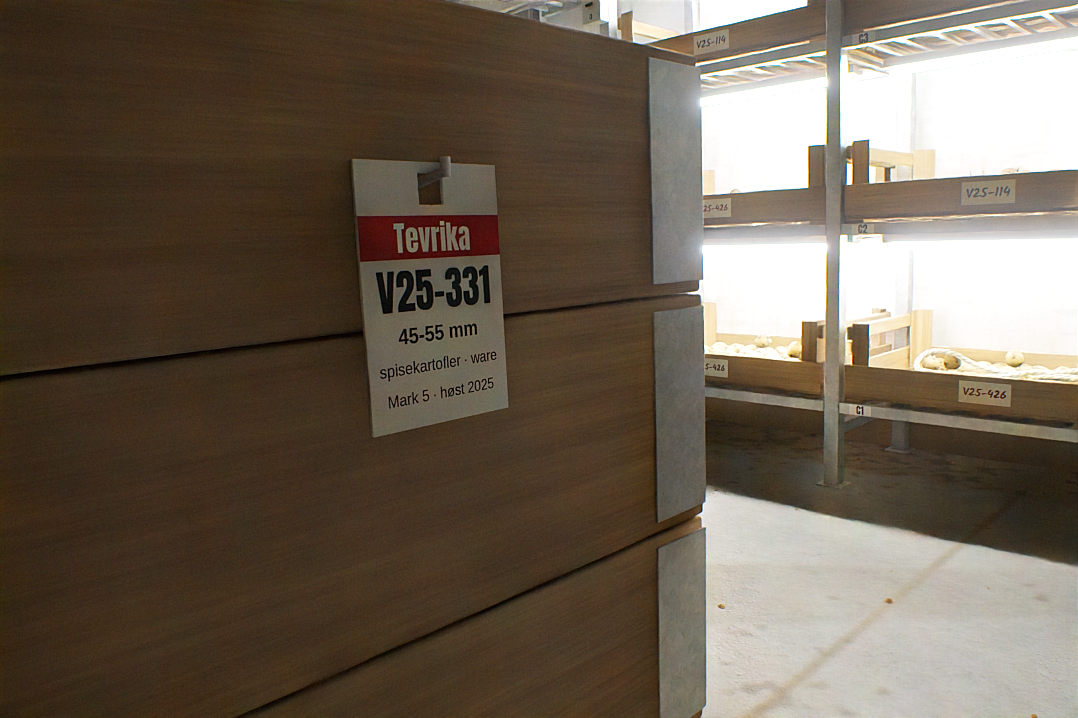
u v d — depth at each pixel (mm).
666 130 647
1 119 335
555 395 583
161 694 400
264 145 418
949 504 1729
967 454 2081
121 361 408
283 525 441
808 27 1801
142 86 374
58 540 363
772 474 2005
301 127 432
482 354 501
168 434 394
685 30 2464
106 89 363
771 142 2363
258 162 416
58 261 355
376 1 457
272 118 420
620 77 607
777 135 2347
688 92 664
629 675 670
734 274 2508
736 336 2488
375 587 487
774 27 1858
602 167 600
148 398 387
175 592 402
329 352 454
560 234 575
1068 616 1204
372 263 443
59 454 361
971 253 2014
